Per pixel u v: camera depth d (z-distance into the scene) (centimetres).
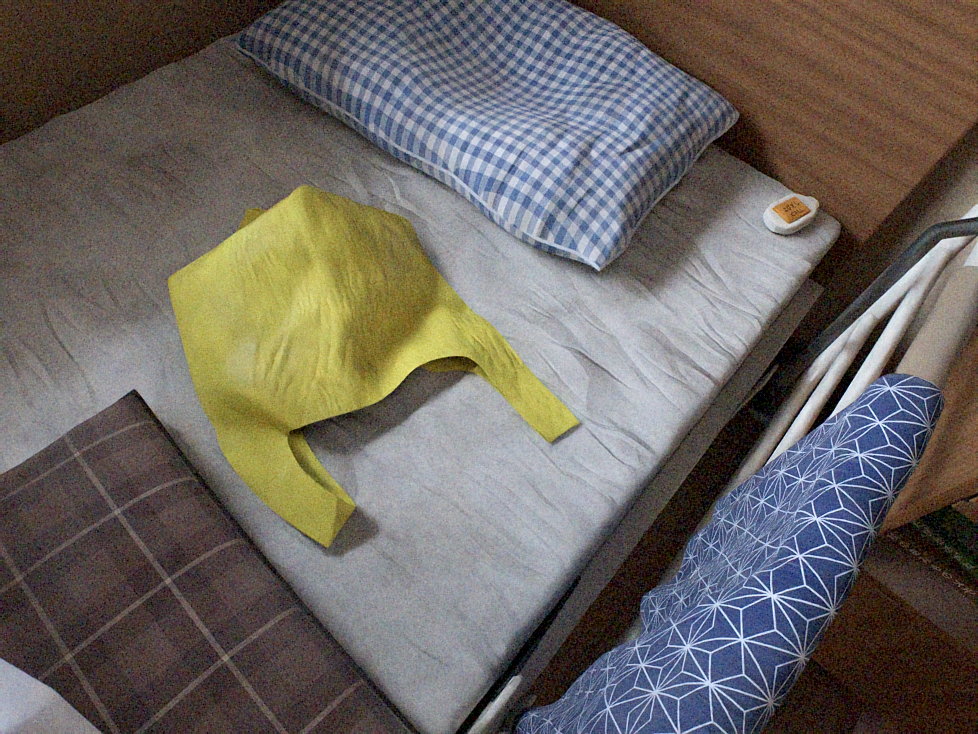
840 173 82.1
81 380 60.7
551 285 72.3
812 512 34.2
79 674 40.5
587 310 71.0
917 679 74.1
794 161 85.2
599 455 62.6
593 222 67.0
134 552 45.0
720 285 75.1
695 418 66.5
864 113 75.6
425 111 71.3
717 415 81.4
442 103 71.8
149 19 87.5
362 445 60.3
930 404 37.3
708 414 81.4
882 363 54.0
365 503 57.8
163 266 68.0
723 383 69.1
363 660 51.3
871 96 74.0
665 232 78.3
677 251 76.8
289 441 59.6
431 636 52.8
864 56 71.9
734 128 87.9
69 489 47.6
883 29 69.0
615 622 92.6
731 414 81.8
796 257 78.7
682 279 74.7
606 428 64.0
